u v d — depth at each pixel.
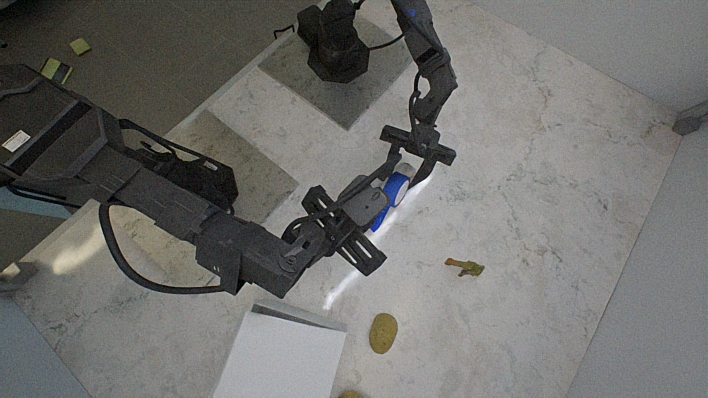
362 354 0.570
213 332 0.580
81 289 0.604
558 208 0.677
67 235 0.642
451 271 0.626
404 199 0.680
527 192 0.690
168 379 0.552
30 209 1.332
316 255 0.281
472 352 0.574
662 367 0.445
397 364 0.565
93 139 0.246
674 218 0.605
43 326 0.580
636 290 0.570
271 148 0.721
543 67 0.817
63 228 0.650
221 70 1.909
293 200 0.676
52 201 1.340
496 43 0.845
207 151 0.700
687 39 0.646
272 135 0.733
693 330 0.443
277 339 0.465
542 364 0.568
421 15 0.388
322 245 0.294
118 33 2.005
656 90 0.762
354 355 0.569
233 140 0.711
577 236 0.655
